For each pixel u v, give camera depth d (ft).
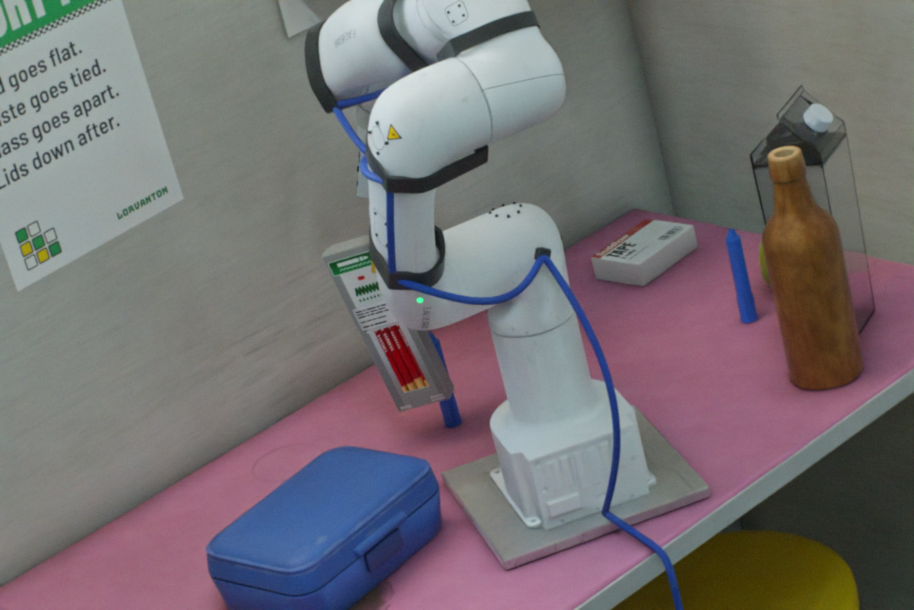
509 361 7.913
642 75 10.039
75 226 8.471
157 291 8.729
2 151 8.244
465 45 7.280
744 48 9.554
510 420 8.067
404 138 7.180
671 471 8.078
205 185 8.786
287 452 8.899
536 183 9.771
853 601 9.116
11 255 8.330
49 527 8.600
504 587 7.760
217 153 8.796
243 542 7.864
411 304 7.609
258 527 7.929
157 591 8.225
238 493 8.708
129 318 8.673
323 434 8.960
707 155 9.975
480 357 9.222
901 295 8.890
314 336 9.200
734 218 10.020
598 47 9.863
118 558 8.485
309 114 9.022
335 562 7.753
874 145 9.269
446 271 7.641
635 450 7.920
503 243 7.720
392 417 8.955
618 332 9.146
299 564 7.687
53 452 8.563
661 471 8.092
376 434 8.867
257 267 8.986
